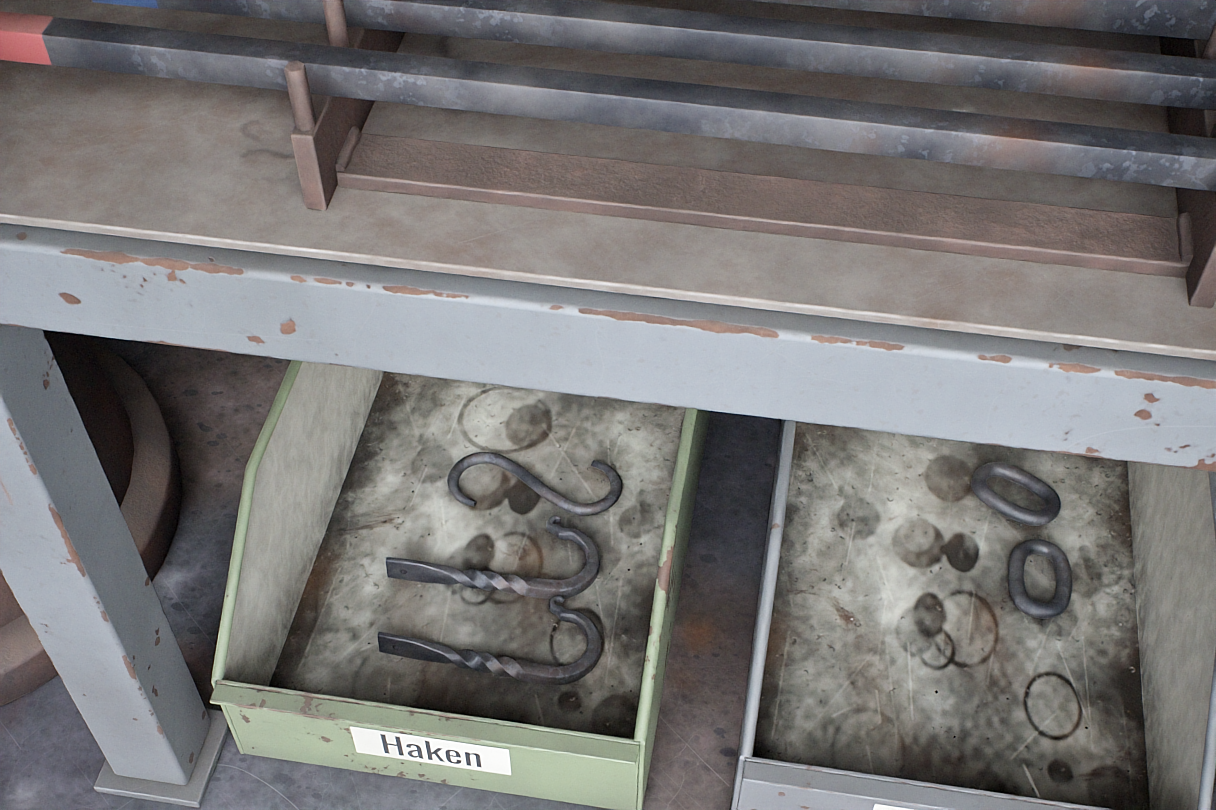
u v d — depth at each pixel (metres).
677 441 0.969
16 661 0.829
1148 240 0.470
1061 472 0.952
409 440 0.970
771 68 0.539
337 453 0.926
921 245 0.474
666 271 0.470
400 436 0.972
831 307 0.460
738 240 0.480
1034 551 0.904
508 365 0.494
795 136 0.458
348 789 0.814
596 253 0.476
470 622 0.879
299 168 0.476
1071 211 0.479
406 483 0.947
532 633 0.874
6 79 0.535
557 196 0.484
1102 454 0.480
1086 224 0.475
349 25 0.501
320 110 0.473
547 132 0.515
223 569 0.909
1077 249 0.467
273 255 0.484
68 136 0.514
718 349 0.471
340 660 0.862
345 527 0.924
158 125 0.518
